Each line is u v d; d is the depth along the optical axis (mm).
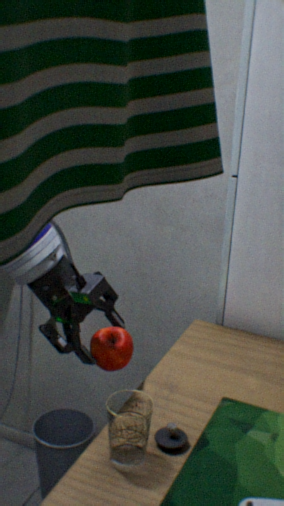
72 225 1822
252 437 903
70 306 955
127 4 364
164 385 1020
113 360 966
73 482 804
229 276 1183
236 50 1459
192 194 1626
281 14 993
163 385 1020
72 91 354
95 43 356
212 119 444
